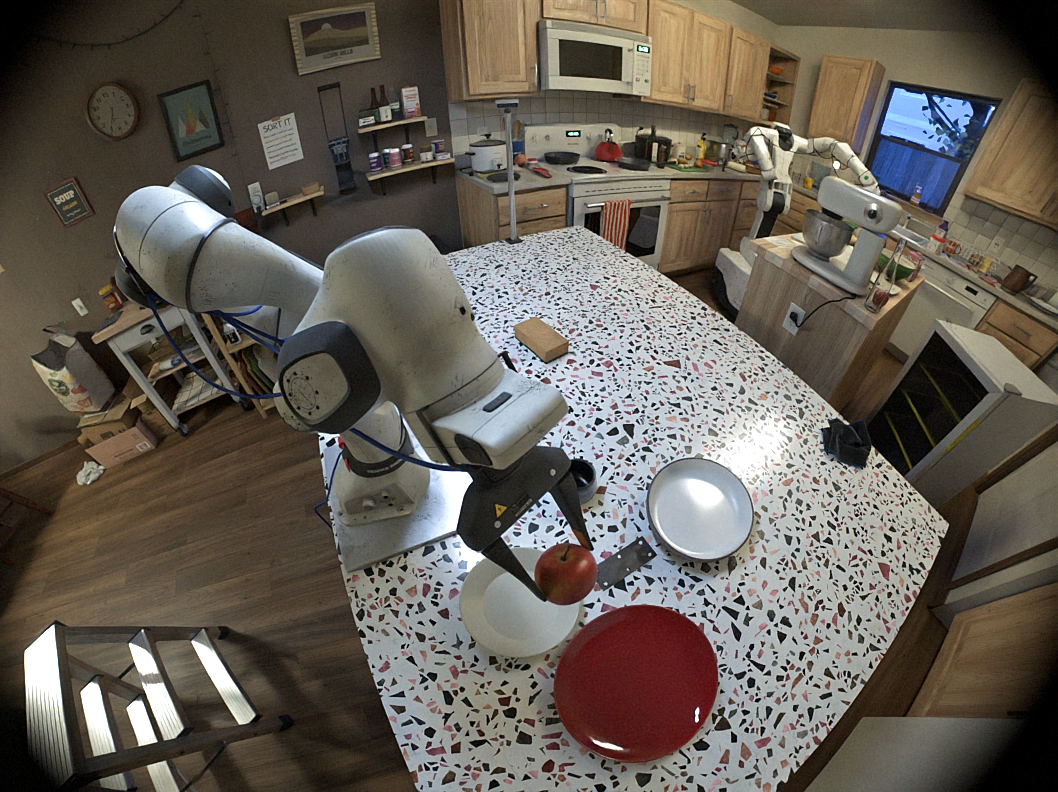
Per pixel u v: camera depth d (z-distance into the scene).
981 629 0.559
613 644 0.500
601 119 2.195
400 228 0.237
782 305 1.176
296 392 0.255
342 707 0.868
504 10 1.254
